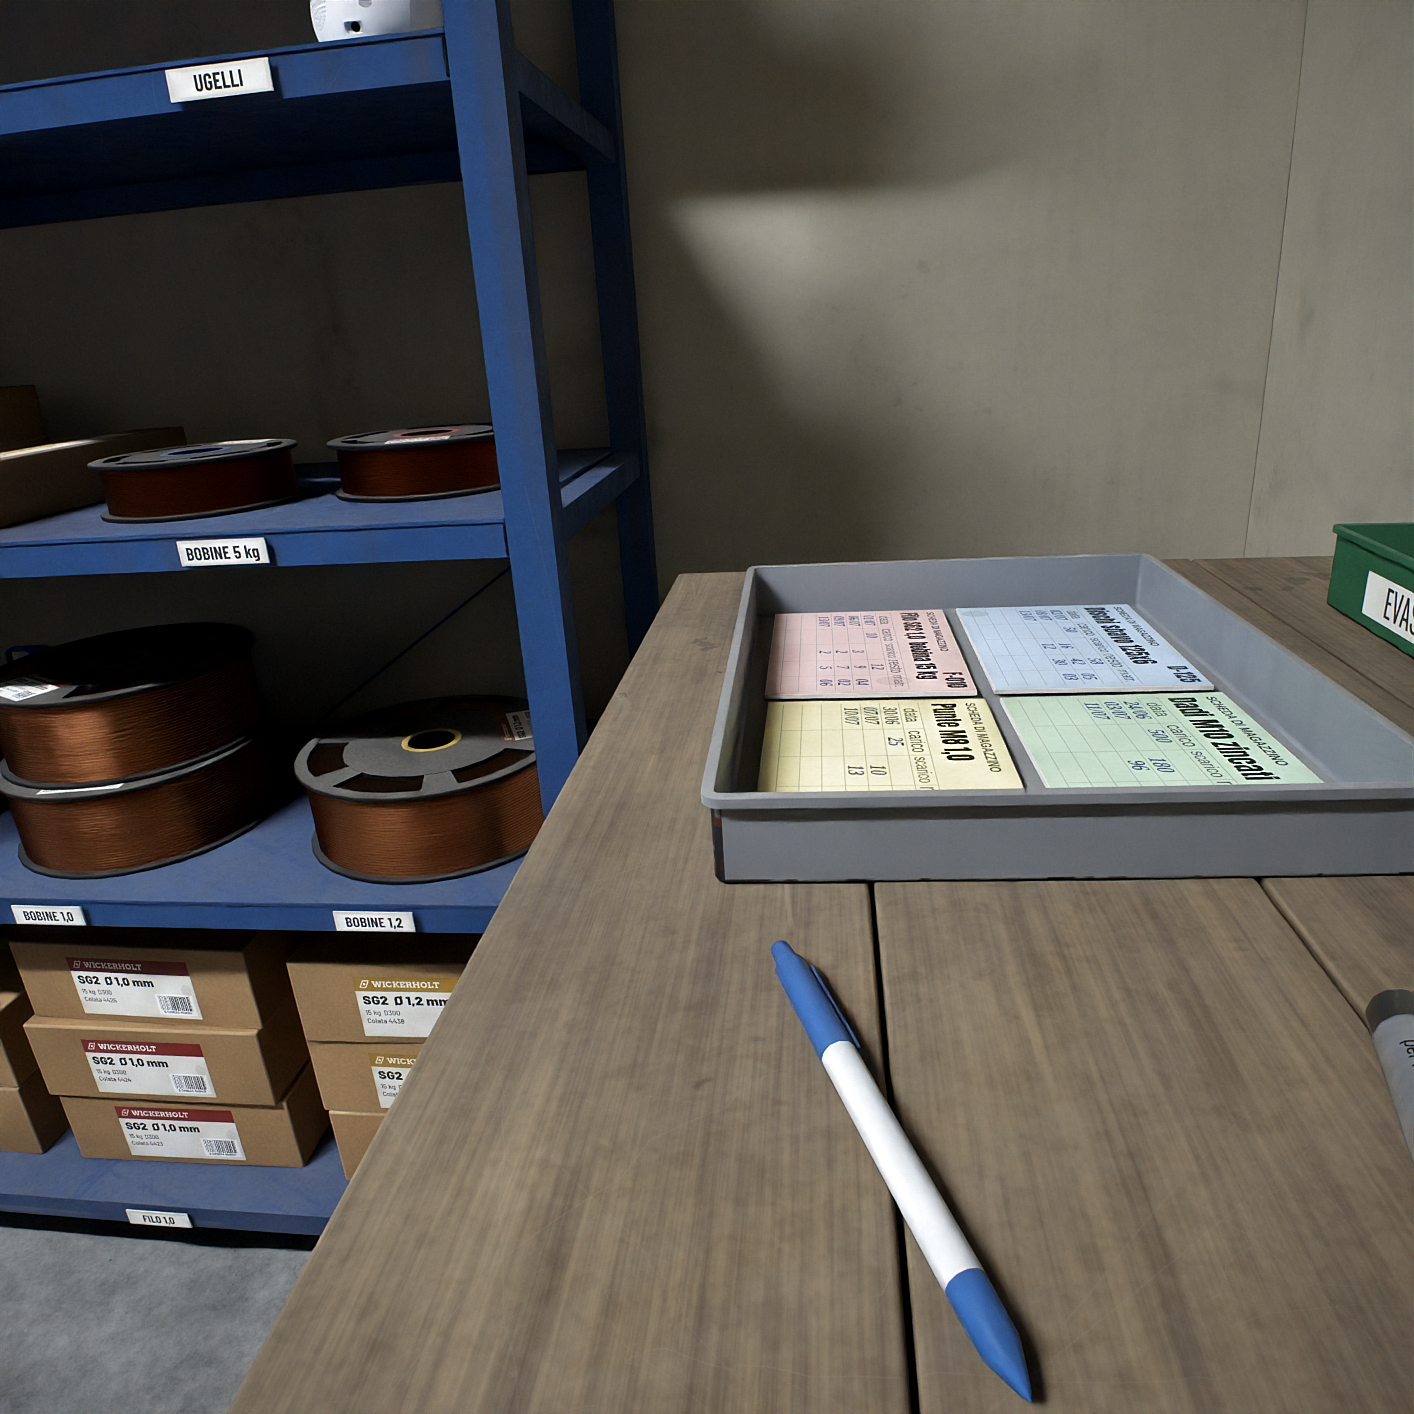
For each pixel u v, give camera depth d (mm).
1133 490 1265
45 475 1028
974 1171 225
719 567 1357
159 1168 1256
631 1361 188
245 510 961
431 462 953
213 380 1332
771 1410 178
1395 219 912
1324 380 1059
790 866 343
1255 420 1219
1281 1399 172
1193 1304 191
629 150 1180
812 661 548
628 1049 272
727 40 1128
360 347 1297
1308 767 401
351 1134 1195
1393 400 928
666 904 340
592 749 469
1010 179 1151
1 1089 1249
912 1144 234
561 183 1201
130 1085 1211
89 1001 1185
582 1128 246
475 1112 253
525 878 361
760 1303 198
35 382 1357
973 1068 257
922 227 1179
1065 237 1167
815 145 1159
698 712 505
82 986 1178
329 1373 188
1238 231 1145
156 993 1166
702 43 1131
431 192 1219
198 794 1108
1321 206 1050
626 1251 211
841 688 506
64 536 899
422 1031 1120
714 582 755
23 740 1052
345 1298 204
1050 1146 231
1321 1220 206
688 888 348
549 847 382
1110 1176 221
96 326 1321
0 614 1496
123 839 1073
